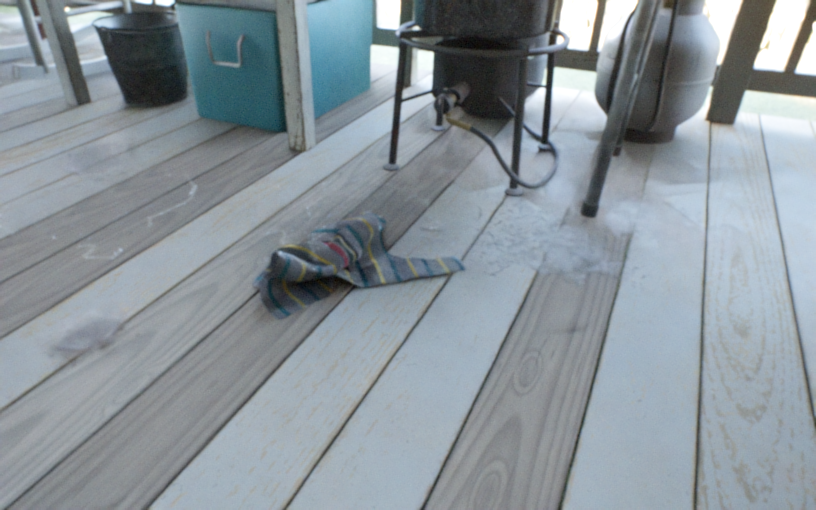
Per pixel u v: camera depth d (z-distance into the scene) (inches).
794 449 29.14
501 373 33.51
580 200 52.51
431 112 72.89
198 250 44.44
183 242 45.41
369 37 76.84
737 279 42.03
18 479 27.05
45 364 33.59
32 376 32.75
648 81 59.36
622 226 48.49
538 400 31.75
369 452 28.66
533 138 65.66
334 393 32.00
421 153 61.43
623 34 59.01
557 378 33.21
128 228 47.17
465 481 27.31
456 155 61.10
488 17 47.27
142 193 52.61
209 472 27.52
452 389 32.38
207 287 40.33
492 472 27.75
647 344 35.82
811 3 62.76
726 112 70.20
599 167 47.55
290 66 56.76
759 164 60.21
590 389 33.15
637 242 46.33
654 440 29.50
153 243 45.29
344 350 35.01
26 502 26.05
